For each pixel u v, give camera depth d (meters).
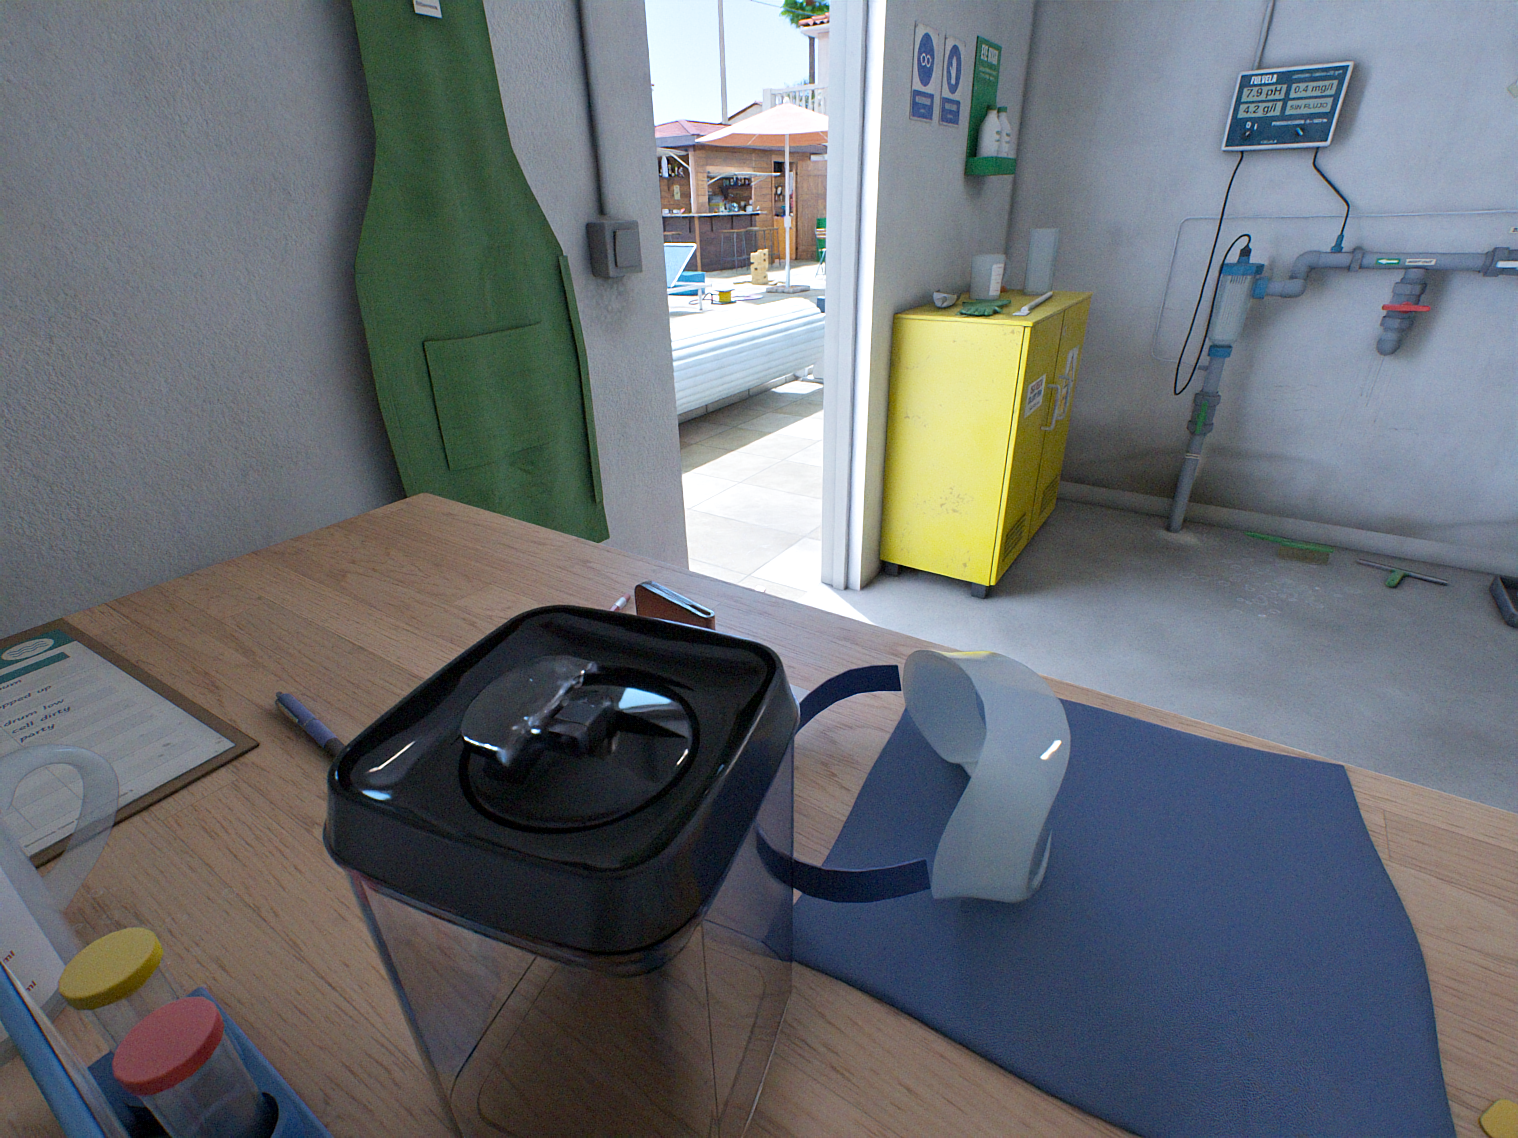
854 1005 0.313
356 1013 0.315
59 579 0.732
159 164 0.721
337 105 0.839
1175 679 2.018
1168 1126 0.268
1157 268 2.711
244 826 0.414
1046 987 0.317
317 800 0.431
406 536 0.780
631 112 1.198
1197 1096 0.277
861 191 1.977
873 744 0.463
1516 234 2.181
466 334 0.995
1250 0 2.296
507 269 1.026
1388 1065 0.285
